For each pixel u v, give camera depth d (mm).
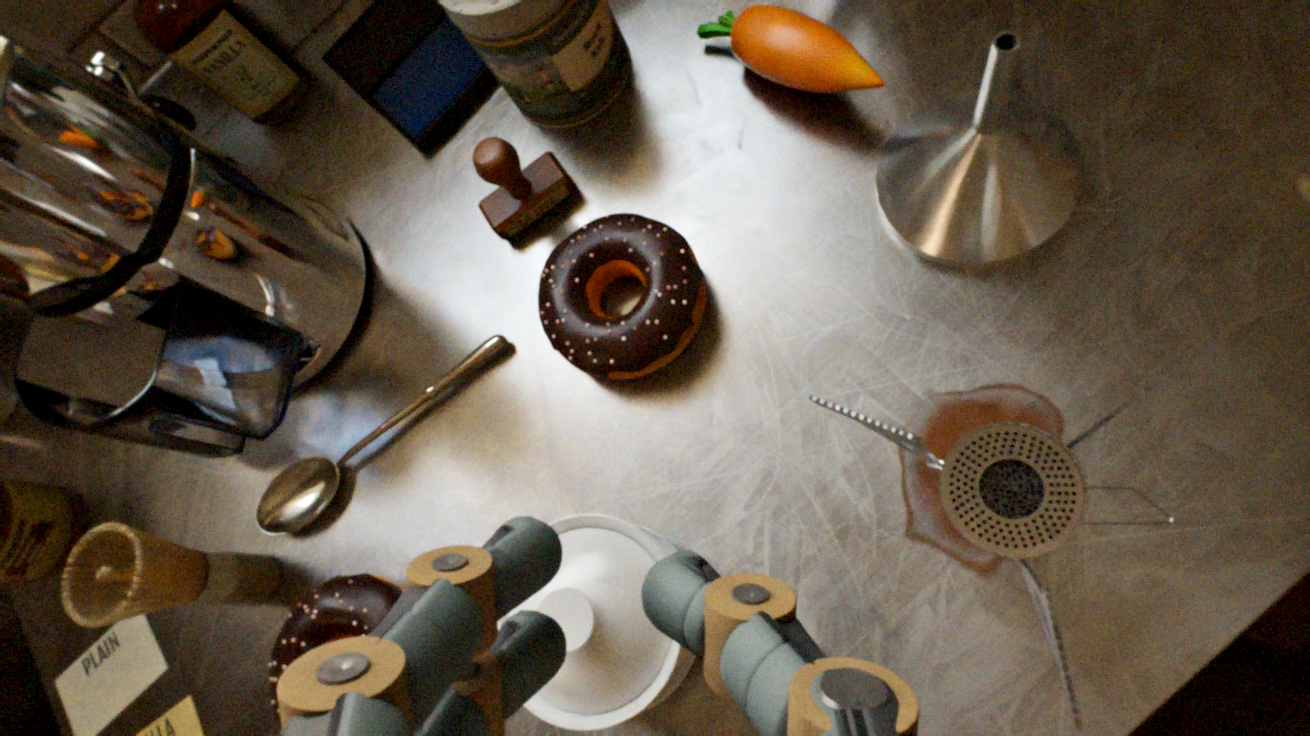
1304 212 379
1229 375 369
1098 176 413
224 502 519
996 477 317
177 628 502
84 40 542
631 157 502
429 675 99
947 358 409
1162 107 413
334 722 83
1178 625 347
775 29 447
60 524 534
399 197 550
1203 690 487
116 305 403
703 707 396
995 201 392
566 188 493
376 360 516
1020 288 408
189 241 403
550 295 444
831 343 429
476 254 516
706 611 124
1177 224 394
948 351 410
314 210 530
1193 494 360
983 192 391
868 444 409
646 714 403
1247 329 372
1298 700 405
